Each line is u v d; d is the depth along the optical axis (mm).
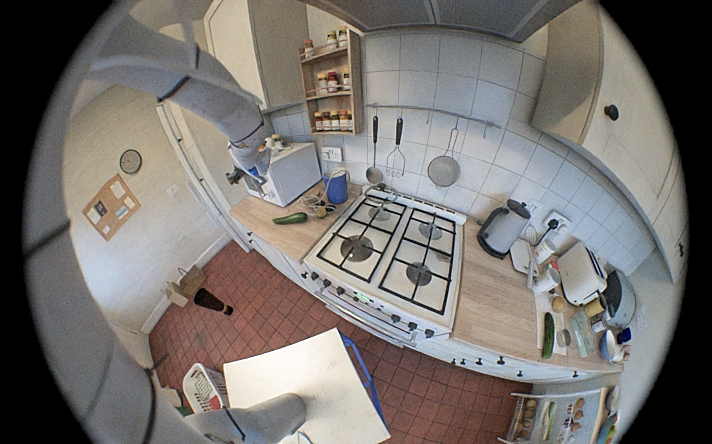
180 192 1092
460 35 199
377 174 725
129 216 579
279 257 850
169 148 807
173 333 888
